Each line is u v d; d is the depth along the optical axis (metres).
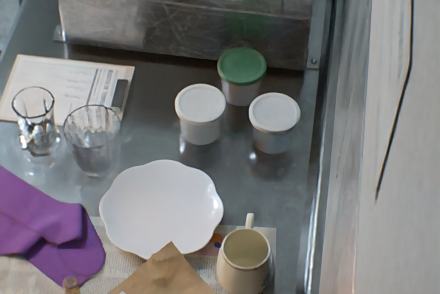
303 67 1.598
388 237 0.543
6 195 1.434
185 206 1.424
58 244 1.370
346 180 0.957
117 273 1.354
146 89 1.587
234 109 1.563
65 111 1.544
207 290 1.337
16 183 1.449
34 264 1.357
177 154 1.498
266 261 1.276
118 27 1.584
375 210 0.637
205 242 1.366
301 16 1.509
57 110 1.545
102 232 1.398
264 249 1.336
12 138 1.510
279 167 1.487
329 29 1.674
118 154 1.495
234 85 1.598
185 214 1.415
